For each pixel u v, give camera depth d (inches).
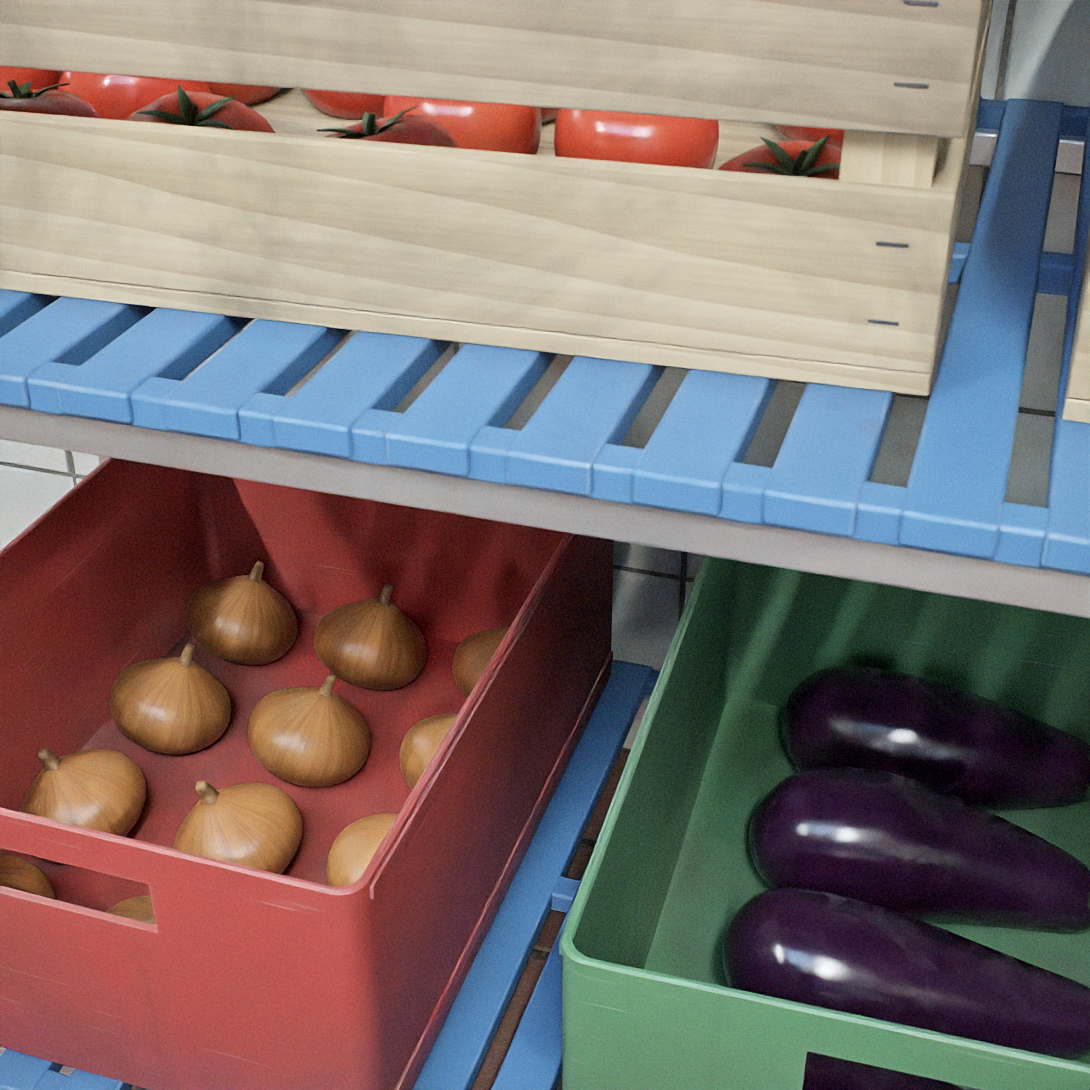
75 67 21.34
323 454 20.15
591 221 20.34
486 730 30.85
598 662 39.40
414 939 28.59
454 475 19.67
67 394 20.91
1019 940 33.07
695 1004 23.87
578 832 36.37
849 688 36.11
